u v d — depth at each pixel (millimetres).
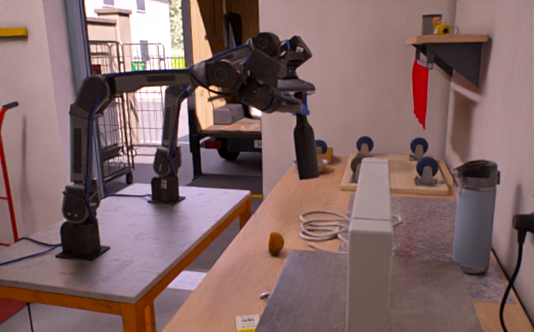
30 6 2523
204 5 5384
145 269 1053
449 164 2068
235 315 922
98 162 3022
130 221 1354
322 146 2160
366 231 465
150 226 1313
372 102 2245
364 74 2222
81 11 2793
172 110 1435
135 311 943
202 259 3266
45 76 2606
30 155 2755
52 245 1181
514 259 1050
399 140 2260
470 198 1025
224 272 1102
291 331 626
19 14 2549
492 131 1303
